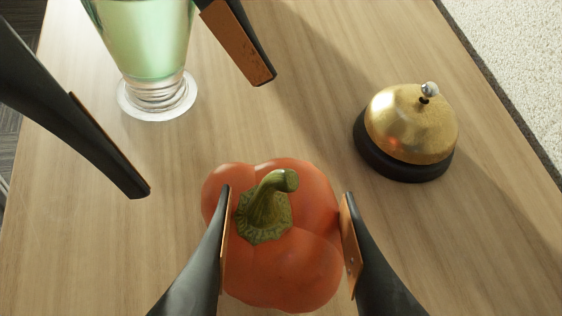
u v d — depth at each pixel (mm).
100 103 342
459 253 296
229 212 181
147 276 263
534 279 290
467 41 466
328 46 417
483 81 411
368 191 319
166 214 290
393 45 429
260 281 185
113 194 295
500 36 415
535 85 378
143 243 276
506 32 406
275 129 346
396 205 315
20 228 272
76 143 154
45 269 259
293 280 180
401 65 412
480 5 438
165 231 283
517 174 345
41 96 138
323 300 200
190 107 350
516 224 316
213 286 143
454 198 324
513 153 359
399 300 140
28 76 136
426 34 447
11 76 133
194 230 285
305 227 190
